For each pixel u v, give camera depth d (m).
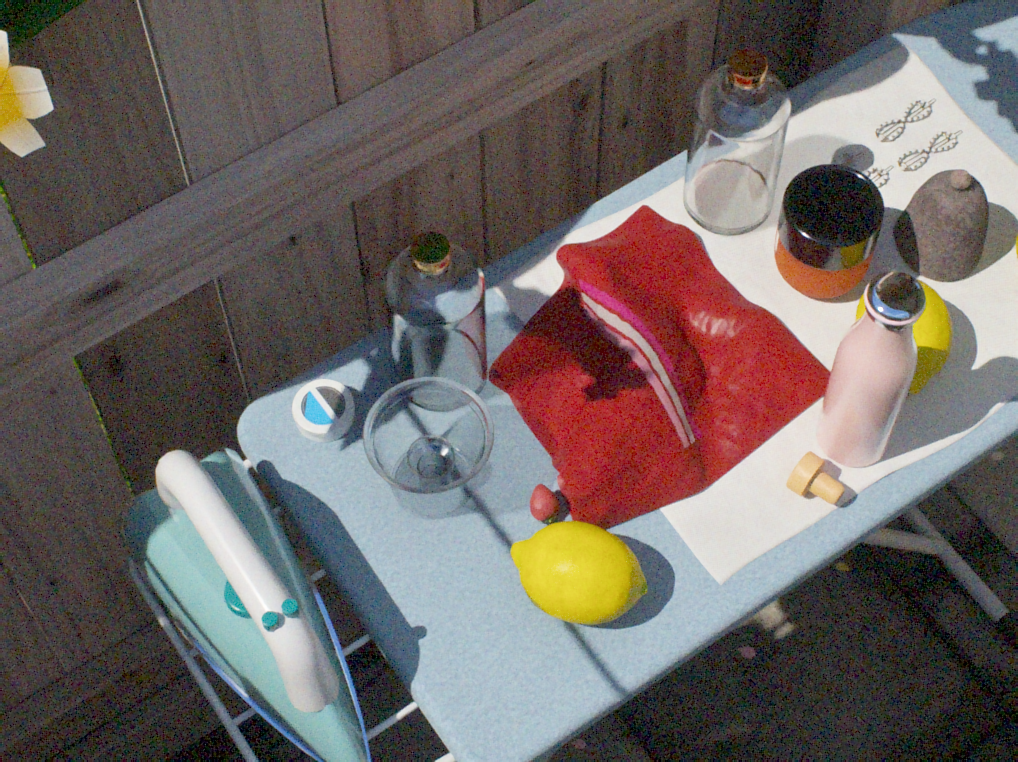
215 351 1.662
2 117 0.927
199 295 1.580
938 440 1.442
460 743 1.322
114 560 1.838
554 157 1.768
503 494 1.423
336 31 1.424
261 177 1.456
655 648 1.356
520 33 1.530
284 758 2.224
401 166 1.549
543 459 1.439
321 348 1.772
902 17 1.703
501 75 1.537
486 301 1.515
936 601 2.319
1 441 1.565
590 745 2.228
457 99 1.524
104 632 1.941
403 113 1.493
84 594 1.853
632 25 1.602
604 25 1.575
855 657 2.281
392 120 1.491
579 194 1.853
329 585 2.193
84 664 1.963
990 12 1.670
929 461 1.434
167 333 1.594
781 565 1.390
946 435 1.444
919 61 1.640
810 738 2.228
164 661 1.992
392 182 1.630
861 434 1.381
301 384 1.477
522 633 1.364
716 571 1.387
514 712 1.332
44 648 1.887
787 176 1.577
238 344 1.677
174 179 1.440
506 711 1.333
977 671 2.272
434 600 1.378
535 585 1.327
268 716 1.345
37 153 1.323
